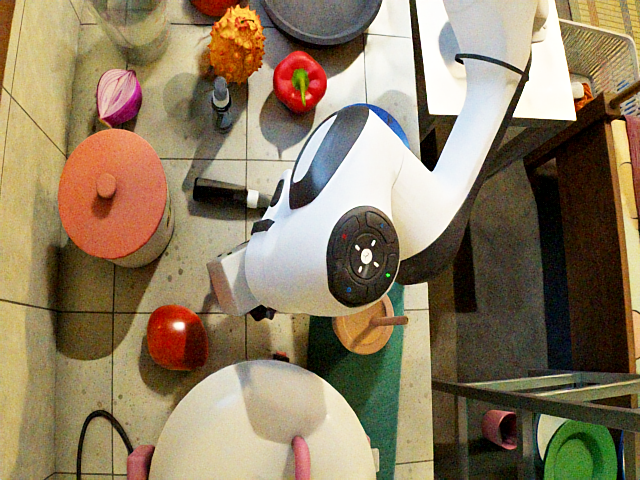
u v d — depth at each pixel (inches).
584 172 55.38
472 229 65.21
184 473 18.18
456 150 19.52
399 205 17.77
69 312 26.59
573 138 57.34
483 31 17.66
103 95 26.80
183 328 25.55
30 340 22.61
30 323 22.68
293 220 17.38
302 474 17.17
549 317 64.97
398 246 15.89
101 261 27.32
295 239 16.40
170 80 29.62
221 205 28.88
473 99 19.50
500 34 17.38
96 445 25.68
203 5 29.54
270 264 18.38
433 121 40.97
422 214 18.13
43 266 24.48
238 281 21.49
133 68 29.39
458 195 18.93
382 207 15.84
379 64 31.90
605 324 51.36
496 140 18.84
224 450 18.44
